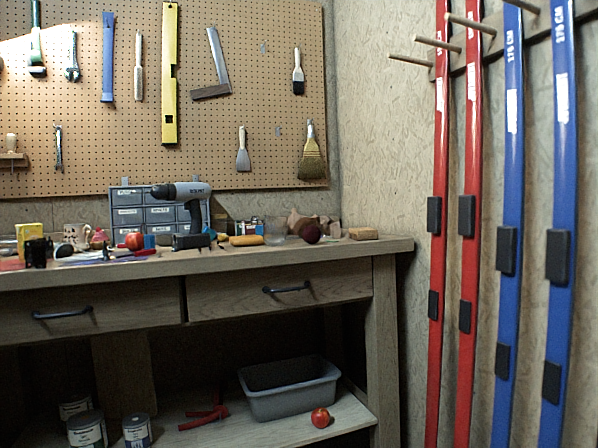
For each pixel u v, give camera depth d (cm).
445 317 118.4
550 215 82.4
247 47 165.2
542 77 81.5
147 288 98.3
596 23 68.7
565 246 68.3
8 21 125.0
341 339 177.5
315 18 178.8
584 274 75.2
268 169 170.6
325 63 184.0
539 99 82.9
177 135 153.5
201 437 119.4
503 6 85.6
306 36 177.0
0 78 124.6
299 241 130.7
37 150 130.6
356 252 119.6
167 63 148.5
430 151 121.2
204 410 137.1
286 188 176.8
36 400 132.3
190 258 98.6
